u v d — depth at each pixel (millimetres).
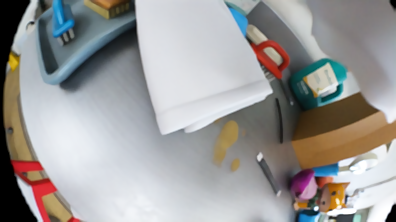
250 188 139
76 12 72
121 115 98
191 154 121
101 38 80
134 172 86
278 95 259
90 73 88
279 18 276
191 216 92
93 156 69
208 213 101
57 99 55
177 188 100
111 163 78
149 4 78
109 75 101
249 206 127
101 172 68
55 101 53
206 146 132
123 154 87
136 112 107
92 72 90
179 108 67
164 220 78
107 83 98
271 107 224
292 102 296
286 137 222
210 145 135
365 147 79
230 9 174
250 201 131
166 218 80
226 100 75
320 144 170
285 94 285
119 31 100
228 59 89
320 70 222
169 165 106
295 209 163
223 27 93
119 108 99
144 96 117
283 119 236
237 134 159
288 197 171
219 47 90
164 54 71
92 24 94
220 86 81
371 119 66
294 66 363
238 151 151
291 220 154
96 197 53
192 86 74
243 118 175
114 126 91
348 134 114
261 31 345
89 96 83
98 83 92
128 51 121
